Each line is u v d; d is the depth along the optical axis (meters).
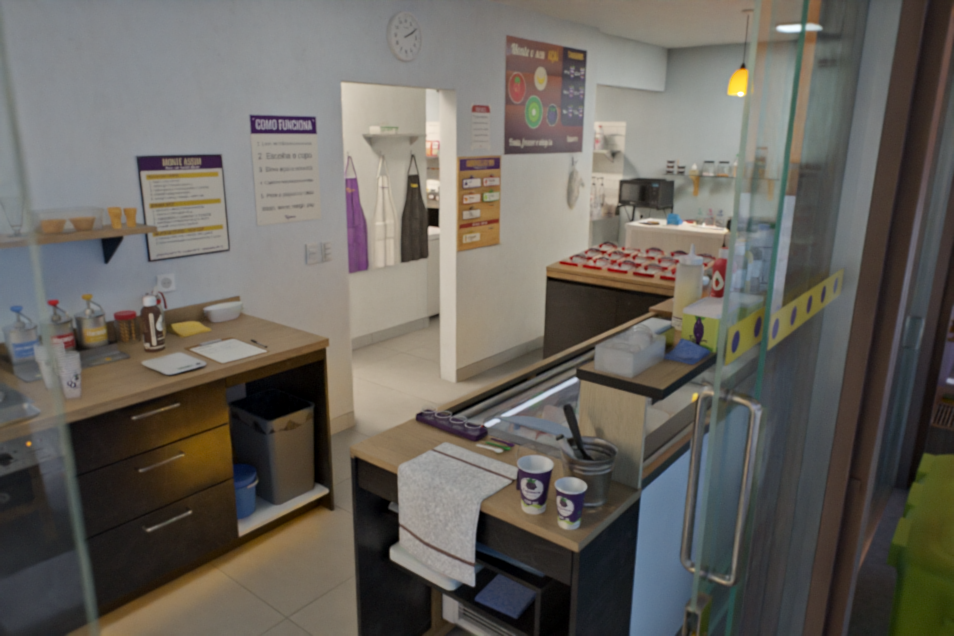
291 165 3.686
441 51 4.437
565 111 5.690
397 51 4.085
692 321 2.058
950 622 1.974
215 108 3.300
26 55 2.660
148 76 3.031
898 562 2.077
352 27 3.852
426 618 2.518
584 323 4.808
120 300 3.102
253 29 3.384
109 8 2.861
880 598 2.802
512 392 2.565
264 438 3.137
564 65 5.563
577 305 4.815
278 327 3.324
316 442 3.362
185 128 3.201
